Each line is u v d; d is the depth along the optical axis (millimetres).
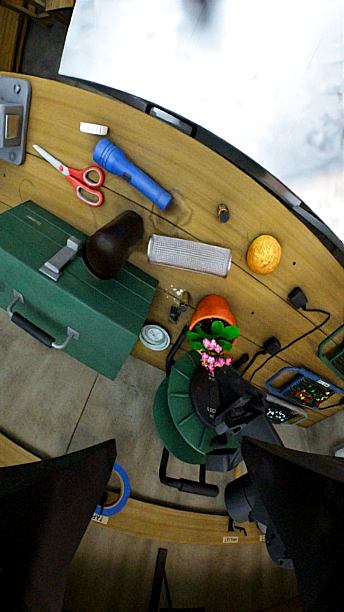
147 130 277
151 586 266
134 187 341
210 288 444
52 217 389
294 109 206
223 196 323
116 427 494
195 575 309
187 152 290
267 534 150
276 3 115
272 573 342
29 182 355
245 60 182
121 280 392
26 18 451
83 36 177
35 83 227
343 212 272
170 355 592
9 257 280
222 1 132
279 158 257
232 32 160
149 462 472
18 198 381
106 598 218
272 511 56
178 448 430
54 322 360
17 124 251
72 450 404
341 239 301
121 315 340
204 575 313
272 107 214
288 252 354
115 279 383
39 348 516
